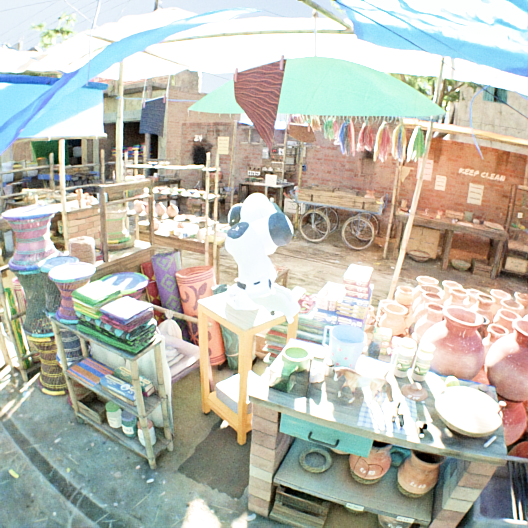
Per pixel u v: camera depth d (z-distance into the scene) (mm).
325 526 1344
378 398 1189
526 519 919
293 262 5156
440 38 1393
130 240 2752
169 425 1734
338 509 1437
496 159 5840
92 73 1462
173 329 2309
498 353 1348
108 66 1562
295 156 7512
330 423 1085
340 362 1322
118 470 1594
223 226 3561
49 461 1536
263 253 962
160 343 1559
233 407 1947
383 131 2352
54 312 1748
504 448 904
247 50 2762
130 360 1399
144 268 2650
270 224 994
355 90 1572
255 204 1199
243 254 935
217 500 1508
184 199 9083
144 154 7547
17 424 1726
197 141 8437
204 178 8498
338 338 1419
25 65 2500
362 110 1492
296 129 2424
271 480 1324
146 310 1470
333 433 1104
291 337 1900
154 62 3257
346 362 1316
